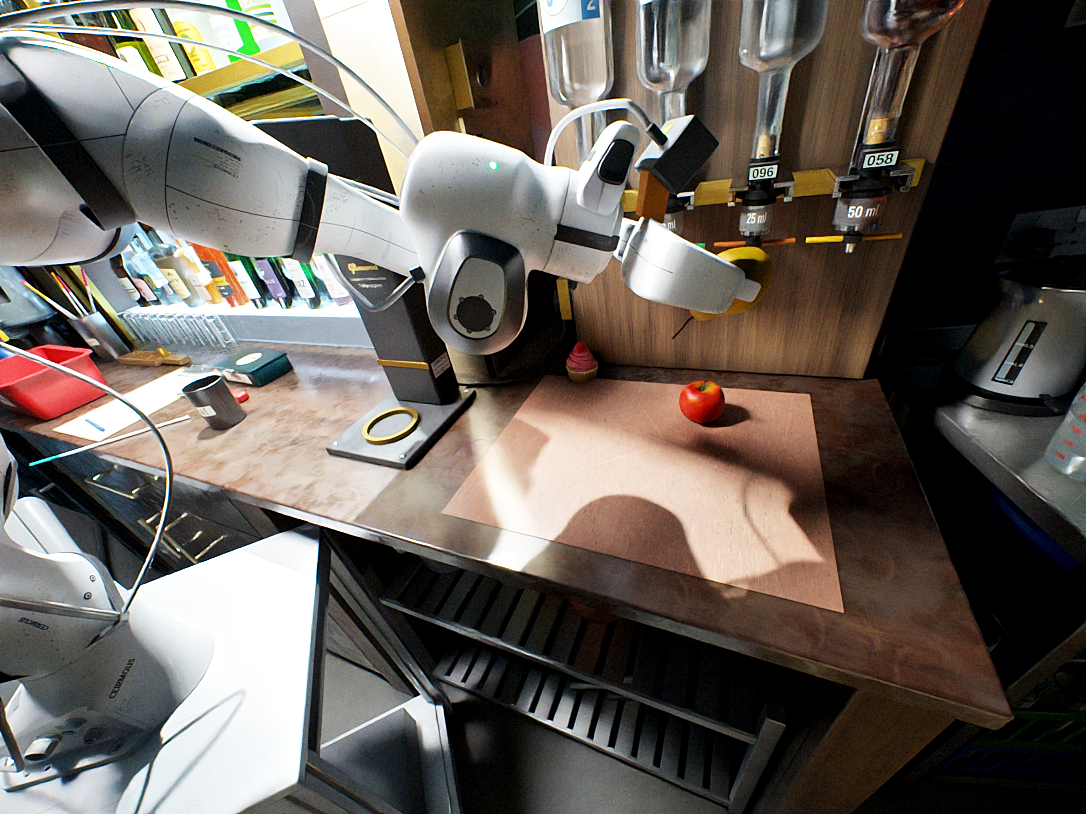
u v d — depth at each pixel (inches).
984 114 26.67
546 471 24.43
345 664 57.37
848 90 19.66
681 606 16.72
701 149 12.73
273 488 27.12
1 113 10.60
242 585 26.99
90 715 18.88
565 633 36.04
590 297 30.96
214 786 18.13
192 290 53.91
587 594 17.88
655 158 13.16
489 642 36.93
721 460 23.02
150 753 19.60
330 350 46.10
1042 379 26.52
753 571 17.43
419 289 27.62
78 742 19.71
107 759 19.37
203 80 30.81
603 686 32.88
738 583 17.10
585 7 17.95
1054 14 23.81
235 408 34.91
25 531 42.15
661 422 26.61
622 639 34.91
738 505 20.33
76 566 18.22
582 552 19.52
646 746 42.51
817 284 24.86
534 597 39.26
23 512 42.50
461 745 47.62
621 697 44.78
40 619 16.77
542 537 20.53
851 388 26.63
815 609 15.85
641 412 27.81
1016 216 28.02
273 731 19.58
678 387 29.61
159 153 11.22
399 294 14.76
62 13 10.94
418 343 28.29
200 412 33.61
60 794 18.77
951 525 34.69
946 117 18.98
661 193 14.01
